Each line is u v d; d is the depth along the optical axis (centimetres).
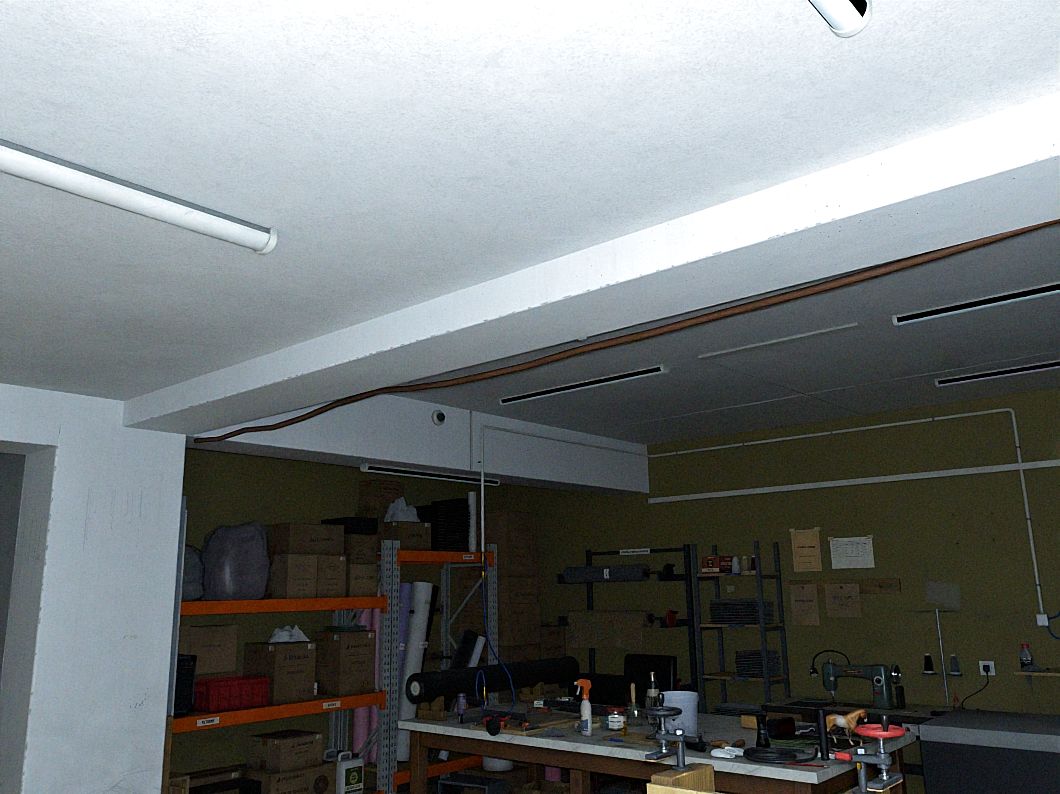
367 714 646.2
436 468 555.4
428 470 564.0
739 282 224.8
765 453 662.7
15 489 401.4
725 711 618.3
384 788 595.2
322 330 299.9
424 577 734.1
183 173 186.4
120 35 140.1
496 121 168.0
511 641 702.1
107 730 374.5
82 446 385.5
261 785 543.4
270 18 136.7
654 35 142.7
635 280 221.9
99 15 135.2
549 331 264.5
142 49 143.8
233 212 205.9
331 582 596.0
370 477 707.5
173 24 137.7
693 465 702.1
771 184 196.7
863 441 615.2
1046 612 526.3
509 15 137.1
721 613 632.4
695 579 646.0
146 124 166.7
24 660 364.3
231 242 211.0
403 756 639.9
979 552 555.5
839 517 617.9
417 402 542.8
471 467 568.0
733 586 662.8
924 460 586.2
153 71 149.9
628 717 469.8
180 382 369.3
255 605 543.9
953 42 146.1
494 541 727.5
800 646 621.8
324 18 136.9
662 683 579.9
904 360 468.5
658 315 250.9
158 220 209.5
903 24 141.1
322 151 178.2
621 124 170.0
